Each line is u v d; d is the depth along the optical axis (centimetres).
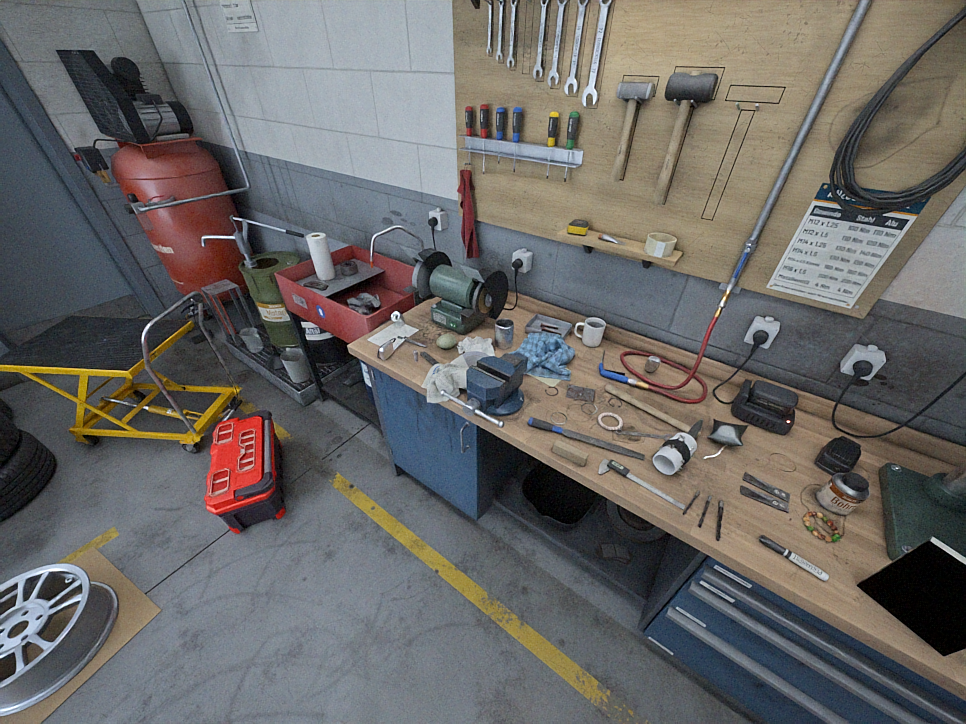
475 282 142.5
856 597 81.3
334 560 172.8
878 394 114.0
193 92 253.9
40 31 214.9
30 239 263.1
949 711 78.0
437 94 149.3
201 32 216.5
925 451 111.1
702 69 99.1
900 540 87.6
